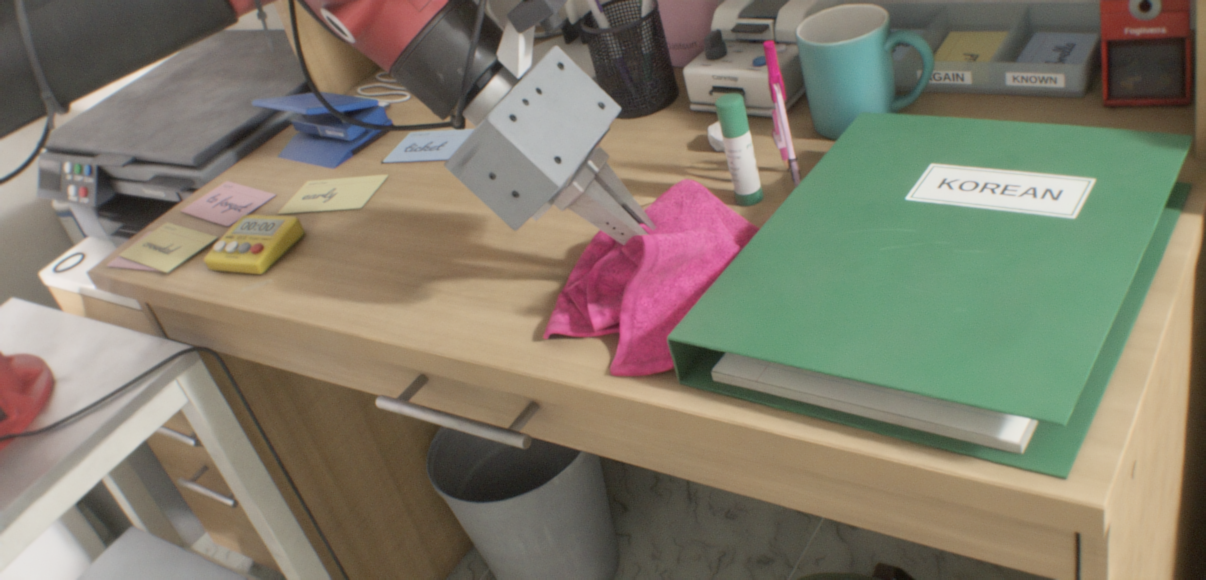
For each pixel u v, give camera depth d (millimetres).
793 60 1045
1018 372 629
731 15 1096
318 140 1273
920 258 741
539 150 779
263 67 1498
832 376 715
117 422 1091
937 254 739
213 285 1067
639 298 806
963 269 719
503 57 791
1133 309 706
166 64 1634
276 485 1396
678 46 1190
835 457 684
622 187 852
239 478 1225
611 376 792
